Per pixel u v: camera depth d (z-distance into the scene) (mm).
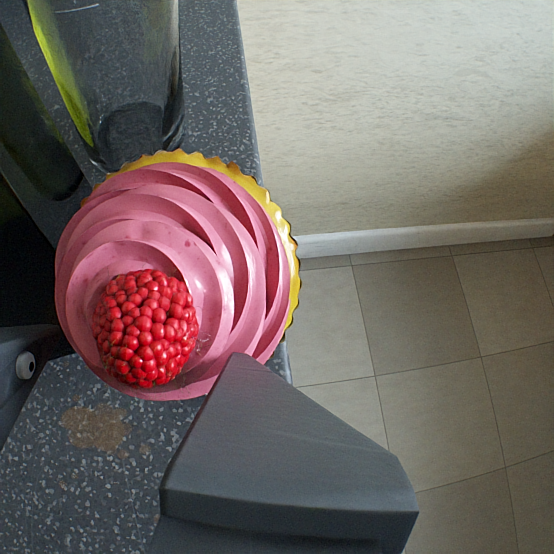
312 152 904
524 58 707
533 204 1181
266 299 116
